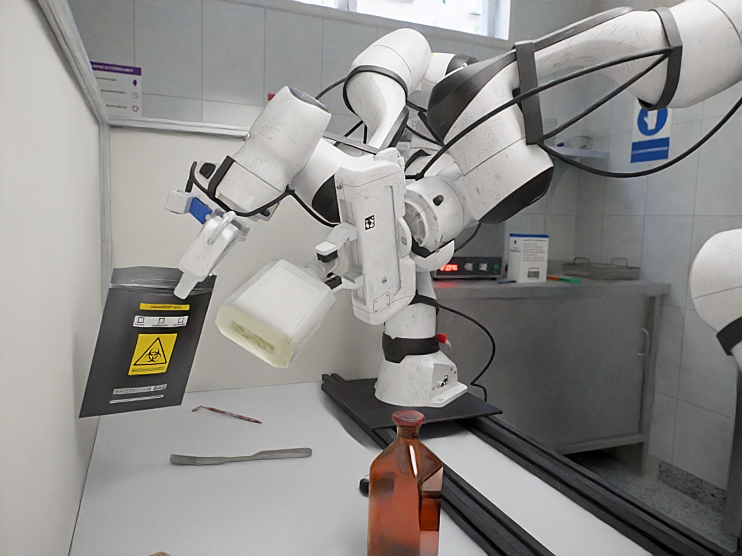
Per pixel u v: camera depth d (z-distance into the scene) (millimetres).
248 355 1357
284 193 735
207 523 753
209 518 766
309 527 751
